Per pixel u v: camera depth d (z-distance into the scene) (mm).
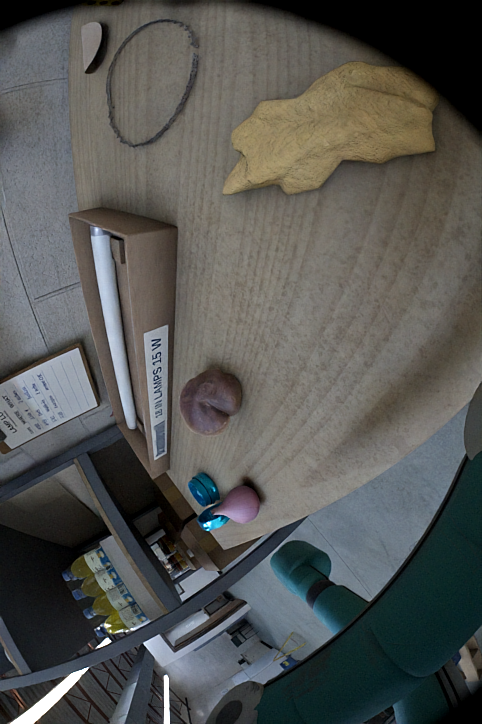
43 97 126
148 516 2163
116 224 172
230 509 243
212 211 130
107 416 794
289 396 158
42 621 596
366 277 79
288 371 149
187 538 881
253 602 4160
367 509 1061
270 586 2885
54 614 704
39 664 397
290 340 136
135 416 552
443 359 61
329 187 67
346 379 114
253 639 5983
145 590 569
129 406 510
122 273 280
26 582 694
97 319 370
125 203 201
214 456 310
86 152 197
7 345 428
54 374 522
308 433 156
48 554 1069
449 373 60
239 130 65
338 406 126
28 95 110
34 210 282
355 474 130
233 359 193
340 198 66
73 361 529
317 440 151
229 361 199
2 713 794
